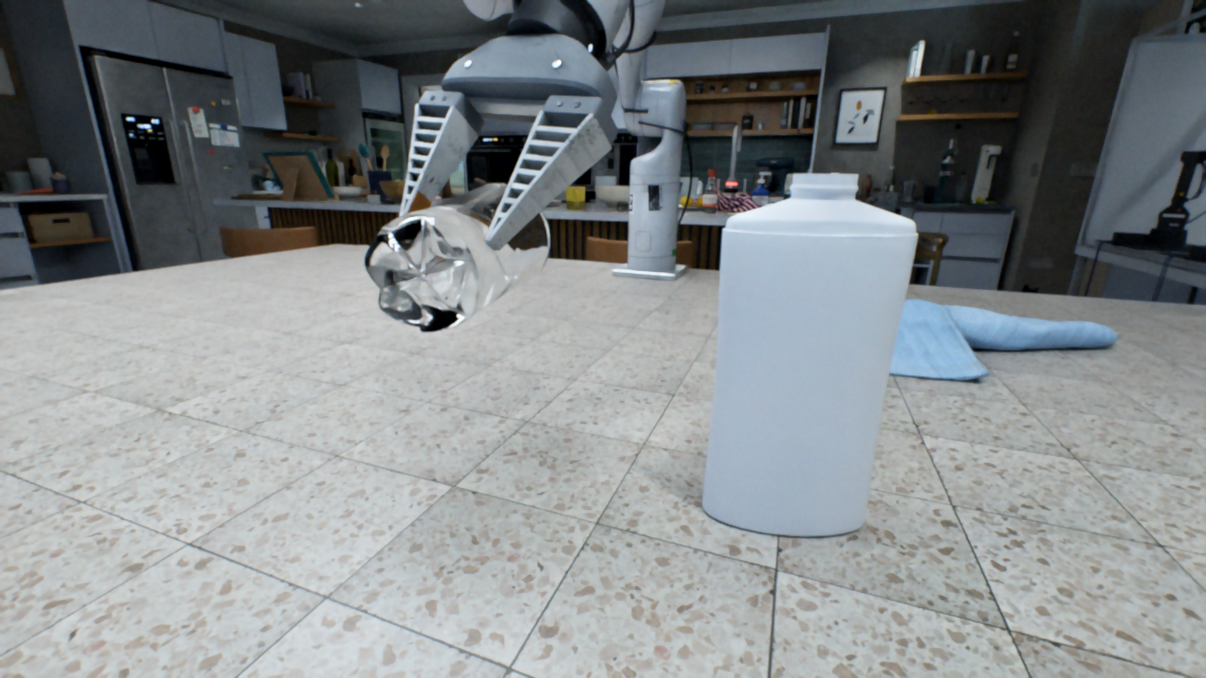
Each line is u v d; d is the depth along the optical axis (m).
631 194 0.948
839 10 4.310
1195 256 2.112
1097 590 0.235
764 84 4.651
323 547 0.257
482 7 0.380
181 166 3.716
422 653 0.201
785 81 4.588
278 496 0.297
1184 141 2.738
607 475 0.322
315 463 0.332
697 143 4.977
